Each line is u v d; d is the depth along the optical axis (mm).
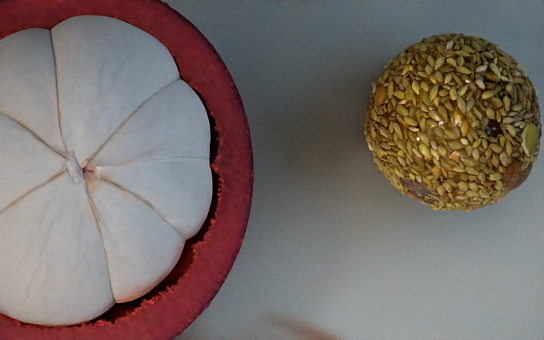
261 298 175
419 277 181
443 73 155
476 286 183
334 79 181
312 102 180
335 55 181
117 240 130
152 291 148
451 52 157
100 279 132
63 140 126
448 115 153
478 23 187
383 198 181
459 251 183
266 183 177
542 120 188
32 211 125
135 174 129
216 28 178
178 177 134
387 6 184
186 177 135
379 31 183
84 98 128
